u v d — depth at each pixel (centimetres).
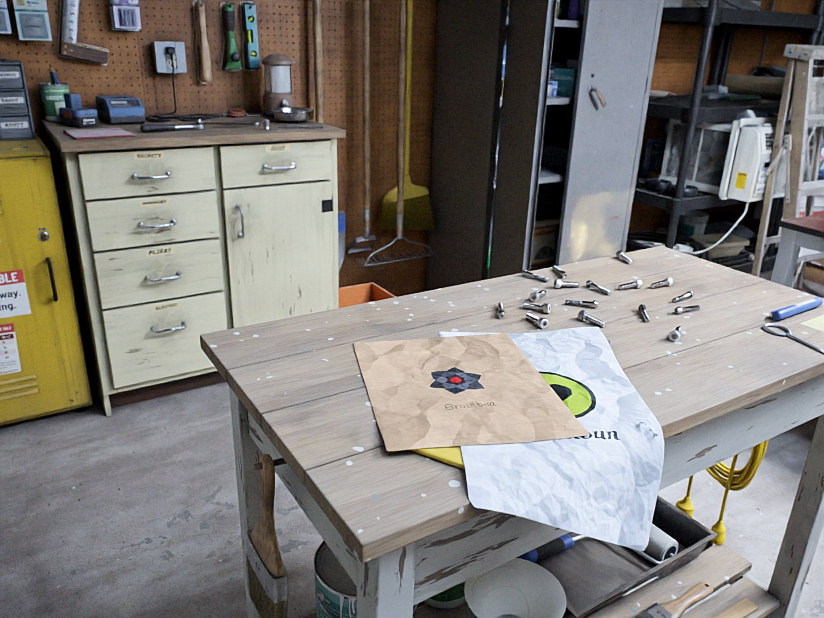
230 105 258.6
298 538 174.0
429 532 63.0
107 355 215.4
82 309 230.1
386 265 322.2
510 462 70.1
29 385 210.2
